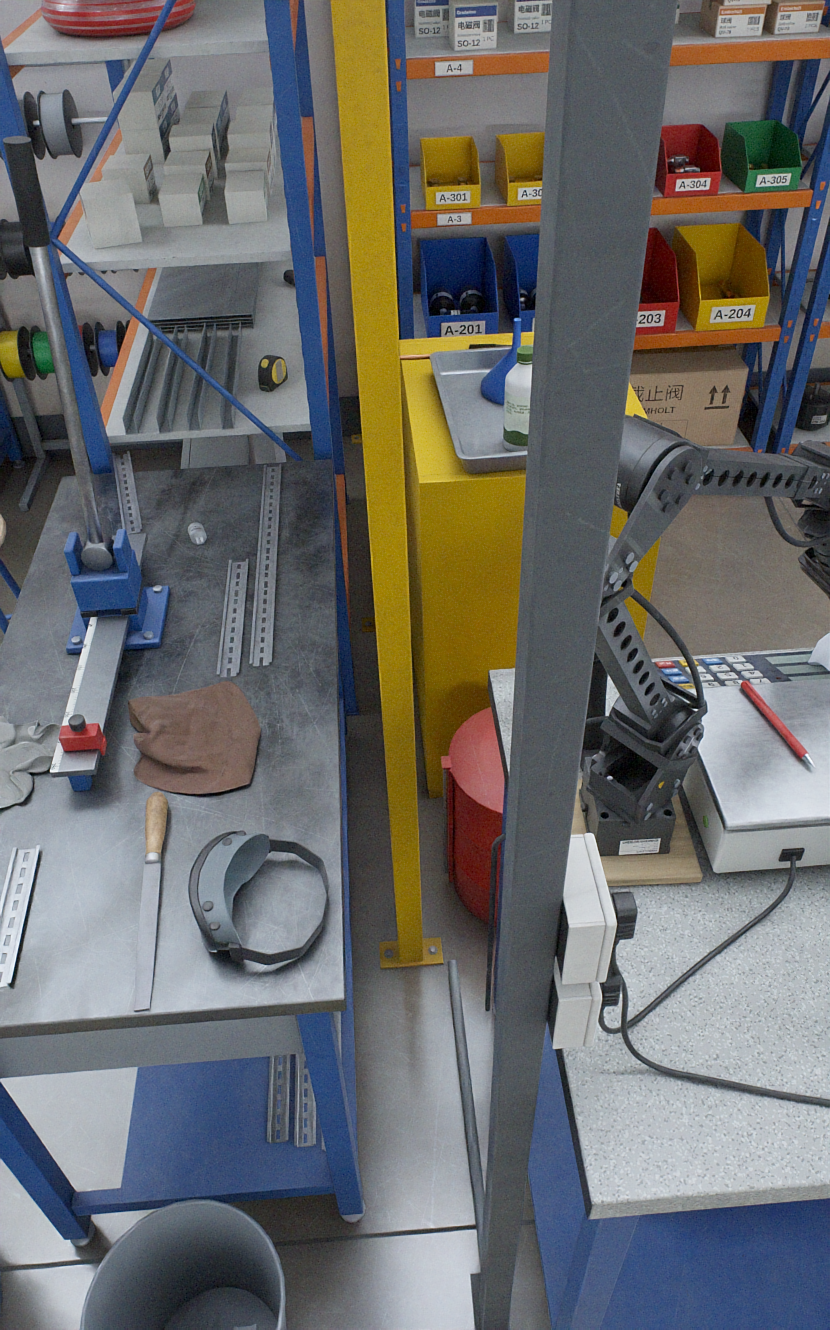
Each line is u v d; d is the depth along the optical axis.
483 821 1.892
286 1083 1.694
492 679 1.381
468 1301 1.594
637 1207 0.888
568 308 0.434
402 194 2.664
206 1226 1.485
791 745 1.120
